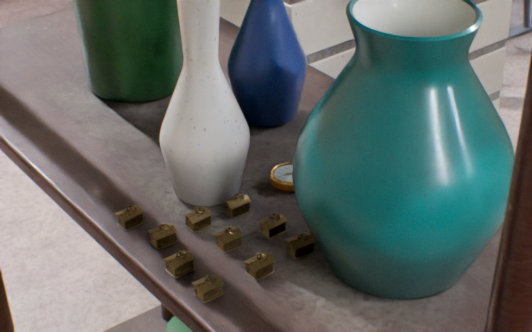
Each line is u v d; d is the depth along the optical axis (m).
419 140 0.549
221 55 0.904
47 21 0.975
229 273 0.639
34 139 0.784
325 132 0.578
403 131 0.550
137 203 0.707
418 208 0.552
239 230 0.661
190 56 0.654
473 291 0.620
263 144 0.773
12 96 0.845
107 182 0.730
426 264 0.576
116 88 0.821
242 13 1.115
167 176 0.736
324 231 0.587
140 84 0.818
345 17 1.095
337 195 0.567
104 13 0.783
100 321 1.419
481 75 1.295
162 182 0.730
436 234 0.559
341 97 0.574
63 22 0.972
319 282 0.631
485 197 0.563
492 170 0.566
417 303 0.612
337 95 0.578
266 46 0.756
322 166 0.574
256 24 0.755
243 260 0.651
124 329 1.224
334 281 0.631
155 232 0.659
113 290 1.478
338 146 0.567
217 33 0.652
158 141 0.778
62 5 2.380
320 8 1.067
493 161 0.567
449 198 0.553
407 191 0.551
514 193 0.379
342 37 1.105
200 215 0.677
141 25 0.788
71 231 1.604
